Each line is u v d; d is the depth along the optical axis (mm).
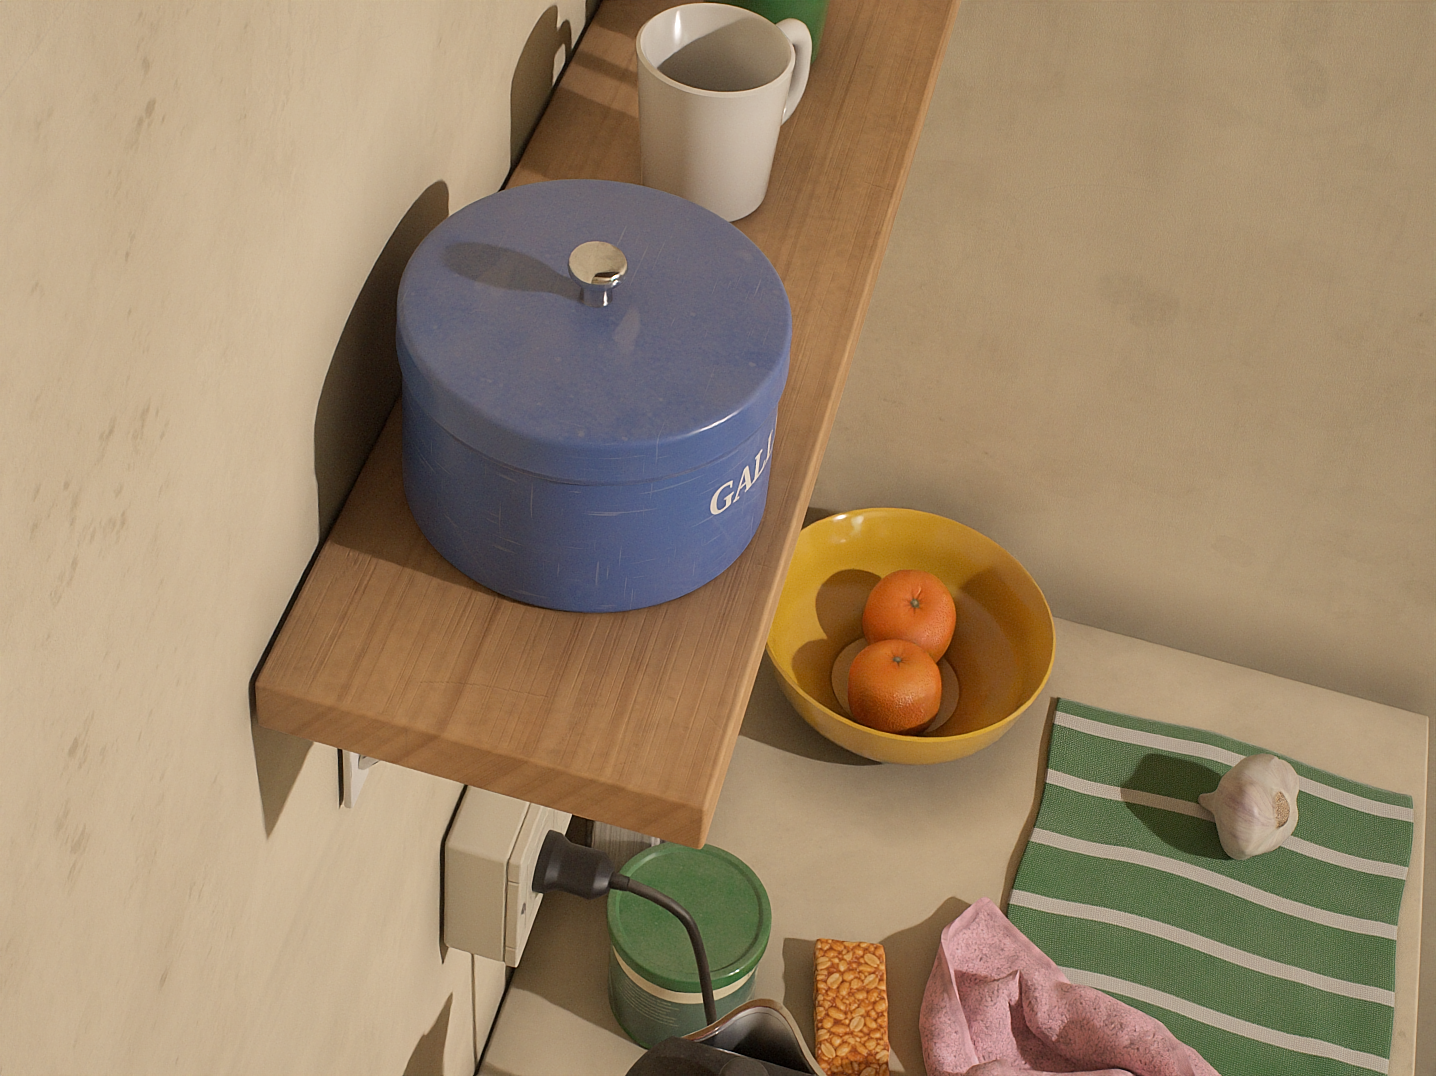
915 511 1640
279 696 805
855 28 1110
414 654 818
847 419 1644
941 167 1503
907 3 1130
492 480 808
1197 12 1391
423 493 843
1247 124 1426
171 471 690
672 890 1392
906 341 1591
